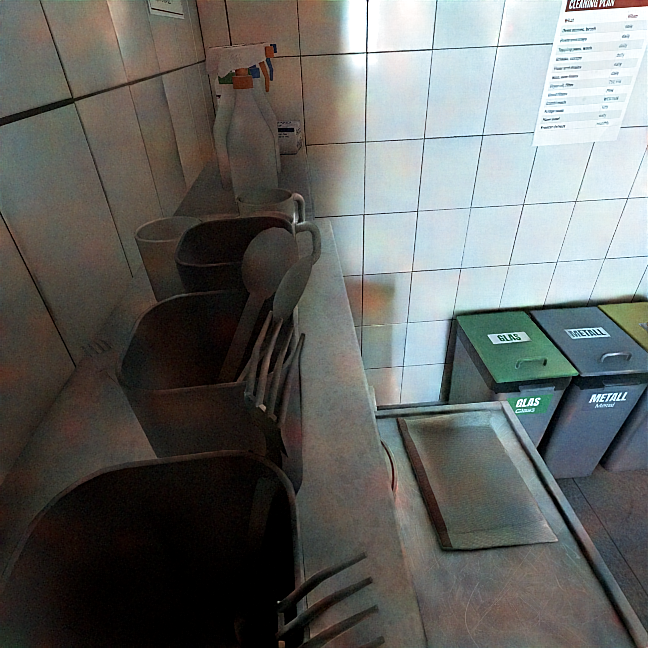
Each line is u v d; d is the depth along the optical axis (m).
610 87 1.352
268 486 0.176
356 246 1.613
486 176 1.494
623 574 1.506
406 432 0.944
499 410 1.014
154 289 0.515
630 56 1.306
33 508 0.303
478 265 1.697
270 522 0.181
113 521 0.184
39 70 0.415
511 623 0.652
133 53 0.670
